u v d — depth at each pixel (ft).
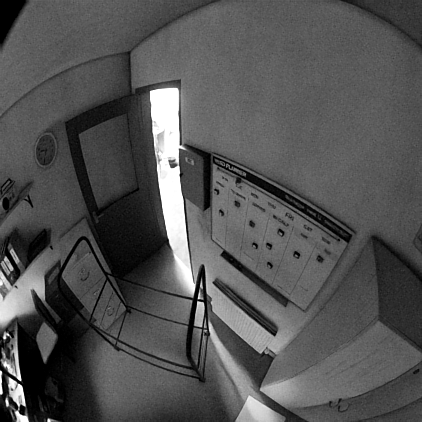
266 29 1.589
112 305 5.179
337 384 1.668
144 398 3.798
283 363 3.698
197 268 6.353
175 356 5.162
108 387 3.539
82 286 3.720
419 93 0.546
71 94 2.574
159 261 8.022
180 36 2.437
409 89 0.659
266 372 5.049
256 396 4.432
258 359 5.401
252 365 5.238
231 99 2.544
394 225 1.477
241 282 4.672
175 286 7.219
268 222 3.113
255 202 3.129
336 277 2.543
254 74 2.084
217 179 3.552
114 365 4.224
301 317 3.587
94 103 3.541
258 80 2.097
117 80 3.907
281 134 2.281
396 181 1.285
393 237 1.532
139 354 4.866
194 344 5.606
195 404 4.085
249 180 3.009
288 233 2.898
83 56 2.002
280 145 2.372
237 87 2.367
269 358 5.425
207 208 4.123
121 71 3.854
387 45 0.622
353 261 2.195
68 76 2.149
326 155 1.947
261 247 3.509
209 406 4.102
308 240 2.659
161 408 3.730
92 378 3.451
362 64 1.034
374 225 1.745
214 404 4.170
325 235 2.392
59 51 0.919
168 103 12.863
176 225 9.947
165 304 6.545
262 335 4.492
